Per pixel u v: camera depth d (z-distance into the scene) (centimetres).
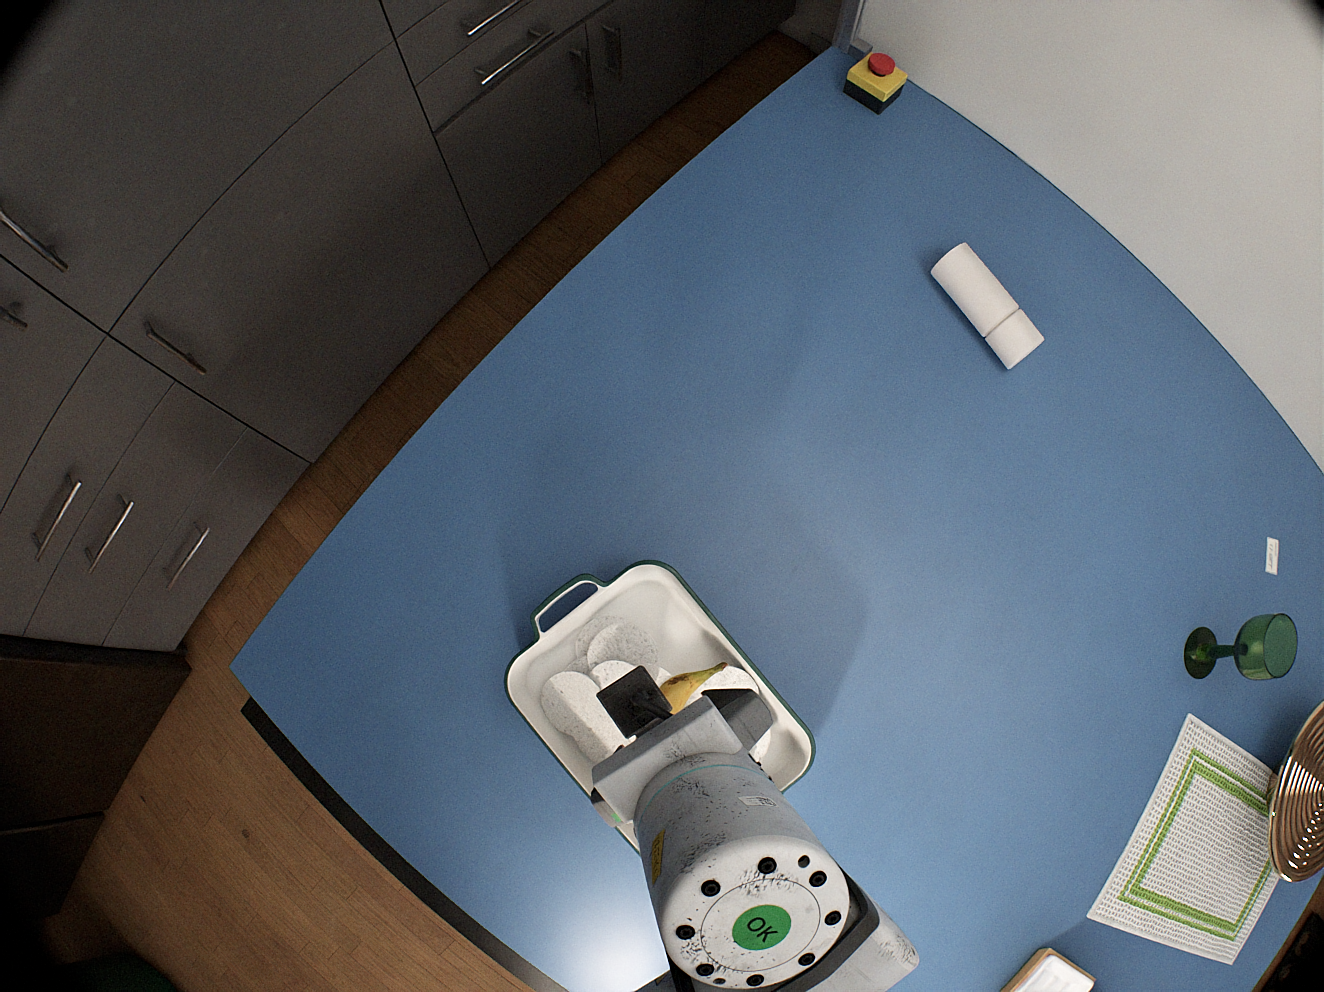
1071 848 75.0
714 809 36.3
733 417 87.0
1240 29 49.2
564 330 89.2
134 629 119.6
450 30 95.3
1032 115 88.4
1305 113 49.8
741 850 31.5
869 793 77.2
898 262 92.3
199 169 74.4
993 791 77.1
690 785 40.5
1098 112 78.5
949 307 90.9
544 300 90.1
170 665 133.2
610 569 82.8
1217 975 67.7
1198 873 72.6
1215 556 83.8
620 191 178.2
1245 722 78.1
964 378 88.7
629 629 77.2
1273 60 48.4
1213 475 86.5
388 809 75.6
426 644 80.4
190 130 68.3
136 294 78.3
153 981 118.3
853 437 86.7
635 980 71.4
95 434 84.6
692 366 88.3
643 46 141.8
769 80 188.4
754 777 41.7
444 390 165.4
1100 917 72.0
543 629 81.1
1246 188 66.8
